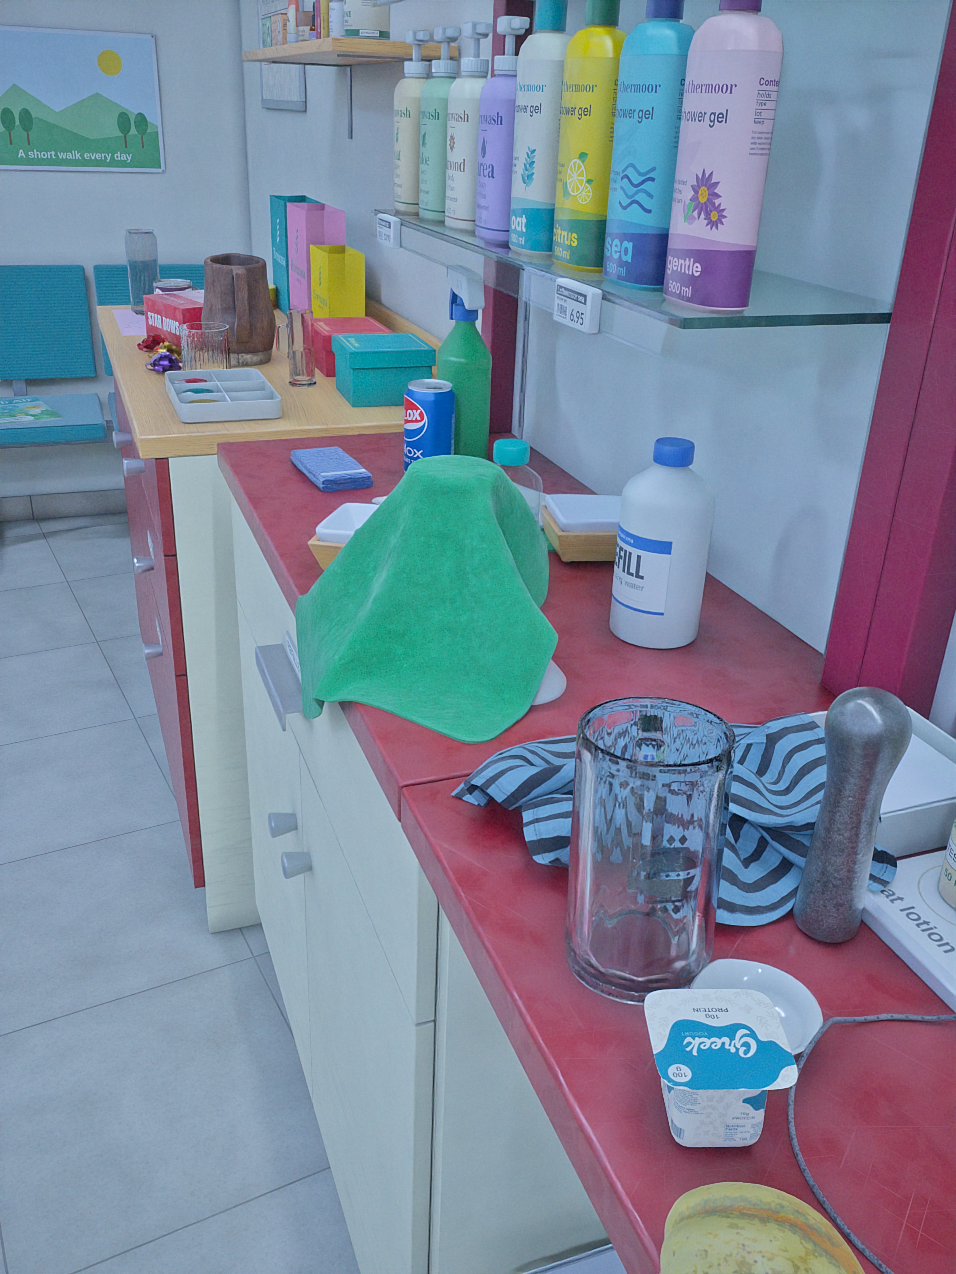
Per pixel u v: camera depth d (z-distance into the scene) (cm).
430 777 79.3
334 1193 149.5
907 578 82.9
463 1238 99.4
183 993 181.6
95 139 337.0
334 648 95.9
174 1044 171.8
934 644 84.7
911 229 78.4
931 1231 48.2
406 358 172.7
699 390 114.0
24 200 338.0
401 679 91.3
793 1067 49.4
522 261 100.6
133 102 336.5
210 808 184.1
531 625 88.7
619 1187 49.7
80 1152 153.7
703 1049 50.4
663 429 121.9
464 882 68.6
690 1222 39.0
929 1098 54.8
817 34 90.8
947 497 78.8
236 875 191.5
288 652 124.3
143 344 203.6
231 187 356.7
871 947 64.7
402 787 78.5
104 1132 156.8
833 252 92.1
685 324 76.2
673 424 119.7
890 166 84.8
